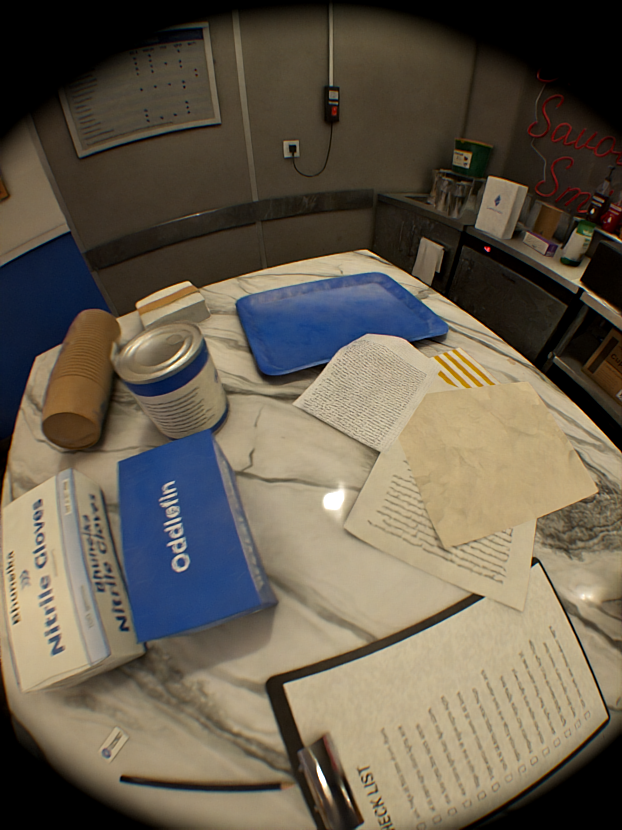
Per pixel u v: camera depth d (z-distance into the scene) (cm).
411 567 26.5
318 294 56.8
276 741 17.3
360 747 16.6
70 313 115.2
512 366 44.1
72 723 15.6
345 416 37.8
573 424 36.6
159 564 18.7
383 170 132.7
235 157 100.4
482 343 47.7
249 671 21.0
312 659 21.8
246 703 19.3
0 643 18.7
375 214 155.3
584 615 21.3
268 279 62.3
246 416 38.2
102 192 84.8
